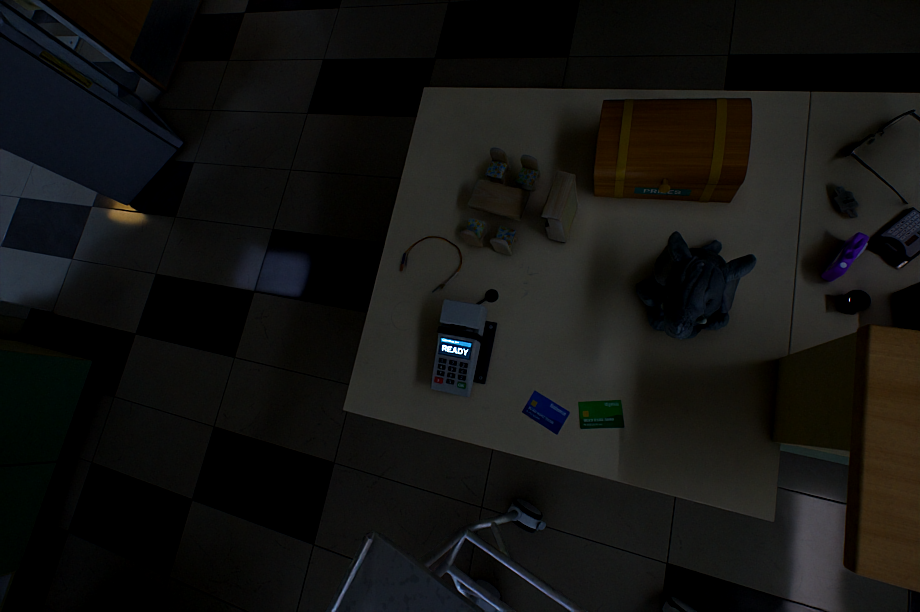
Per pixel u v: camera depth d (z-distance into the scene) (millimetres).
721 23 1902
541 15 2147
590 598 1564
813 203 980
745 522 1495
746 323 962
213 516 2016
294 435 1999
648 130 976
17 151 2082
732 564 1479
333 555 1834
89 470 2254
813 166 996
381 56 2352
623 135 988
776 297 958
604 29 2042
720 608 1462
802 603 1410
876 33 1729
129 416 2262
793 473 1490
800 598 1414
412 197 1250
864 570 562
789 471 1494
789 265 965
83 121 2182
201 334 2258
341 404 1973
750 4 1887
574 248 1097
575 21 2091
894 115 976
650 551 1547
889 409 591
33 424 2083
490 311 1118
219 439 2095
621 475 961
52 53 1971
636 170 984
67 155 2226
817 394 741
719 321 924
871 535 568
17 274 2722
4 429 1983
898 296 898
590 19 2072
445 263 1179
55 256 2669
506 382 1069
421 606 851
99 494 2205
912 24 1702
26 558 2202
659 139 966
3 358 1943
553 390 1036
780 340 938
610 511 1606
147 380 2283
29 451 2084
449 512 1751
